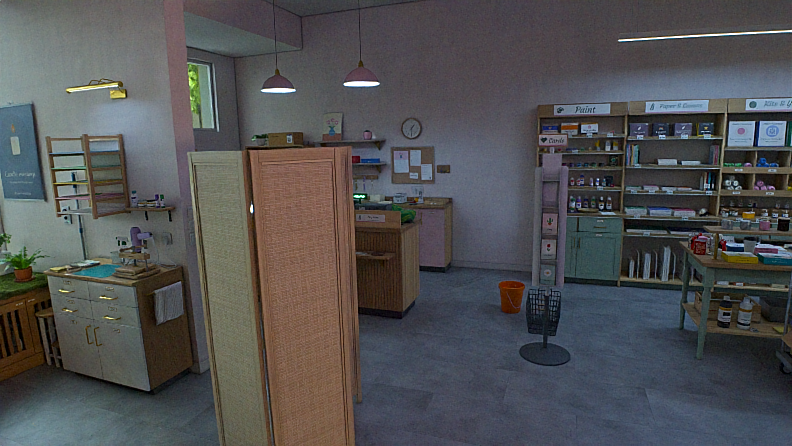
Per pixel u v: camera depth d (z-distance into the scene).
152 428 2.739
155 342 3.085
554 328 4.126
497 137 5.779
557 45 5.351
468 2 5.610
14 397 3.065
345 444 2.343
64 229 3.705
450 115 5.934
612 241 5.133
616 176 5.373
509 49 5.544
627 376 3.238
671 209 5.024
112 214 3.249
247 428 2.156
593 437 2.578
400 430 2.706
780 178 4.699
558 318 3.929
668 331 3.970
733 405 2.812
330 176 2.095
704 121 4.958
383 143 6.317
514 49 5.524
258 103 6.894
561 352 3.603
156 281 3.081
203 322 3.450
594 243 5.204
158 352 3.111
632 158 5.056
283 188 1.947
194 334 3.382
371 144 6.380
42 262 3.892
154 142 3.193
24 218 3.879
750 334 3.279
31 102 3.591
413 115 6.103
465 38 5.699
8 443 2.560
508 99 5.652
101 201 3.463
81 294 3.108
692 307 3.841
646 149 5.212
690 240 3.725
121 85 2.961
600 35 5.175
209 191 2.026
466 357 3.619
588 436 2.589
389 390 3.157
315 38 6.392
